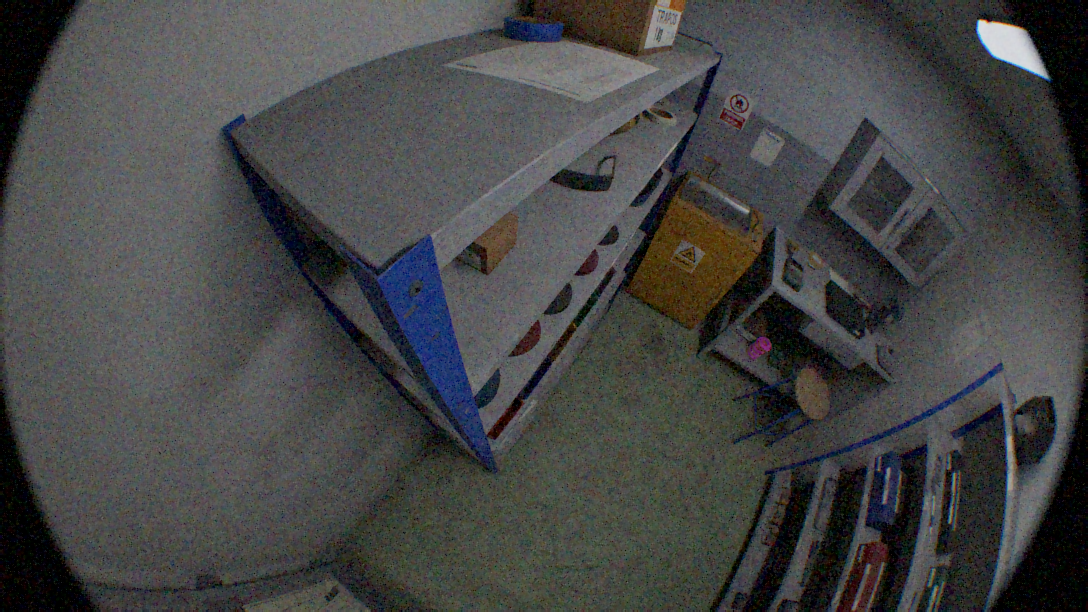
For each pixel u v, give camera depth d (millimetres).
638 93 330
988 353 404
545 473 1588
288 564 726
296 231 424
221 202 281
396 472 1407
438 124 231
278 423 553
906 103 673
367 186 179
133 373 188
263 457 528
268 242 387
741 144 1530
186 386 299
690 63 549
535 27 425
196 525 310
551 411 1801
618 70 386
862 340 1250
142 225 171
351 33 309
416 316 172
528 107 263
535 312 445
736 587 1070
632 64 426
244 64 206
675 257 1867
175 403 277
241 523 473
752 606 961
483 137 222
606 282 1325
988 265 484
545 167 228
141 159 137
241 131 234
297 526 747
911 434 794
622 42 468
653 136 820
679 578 1235
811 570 779
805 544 890
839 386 1691
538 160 213
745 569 1134
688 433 1777
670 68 464
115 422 143
